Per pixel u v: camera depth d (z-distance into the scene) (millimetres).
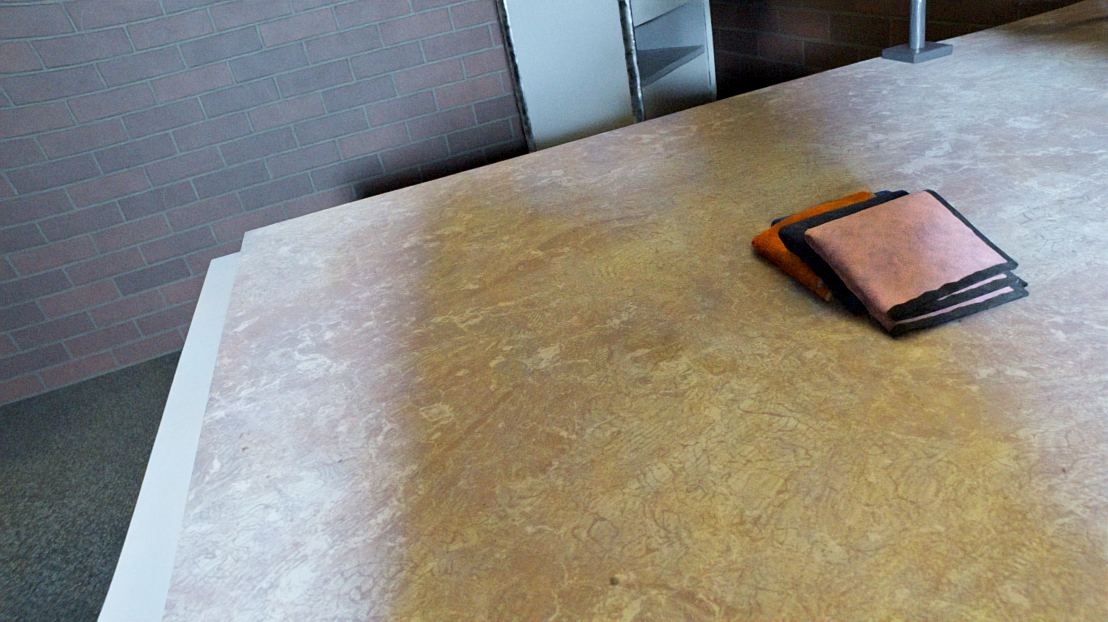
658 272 494
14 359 2178
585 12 1781
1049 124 606
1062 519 260
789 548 273
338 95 2191
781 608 251
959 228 422
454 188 748
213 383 470
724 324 420
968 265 401
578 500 315
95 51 1931
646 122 837
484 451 357
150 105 2027
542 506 316
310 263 631
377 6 2127
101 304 2198
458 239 618
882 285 395
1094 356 335
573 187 683
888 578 253
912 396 335
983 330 369
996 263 400
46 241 2076
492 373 419
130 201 2110
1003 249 437
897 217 430
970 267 399
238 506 353
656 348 411
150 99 2021
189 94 2050
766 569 266
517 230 612
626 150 756
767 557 271
